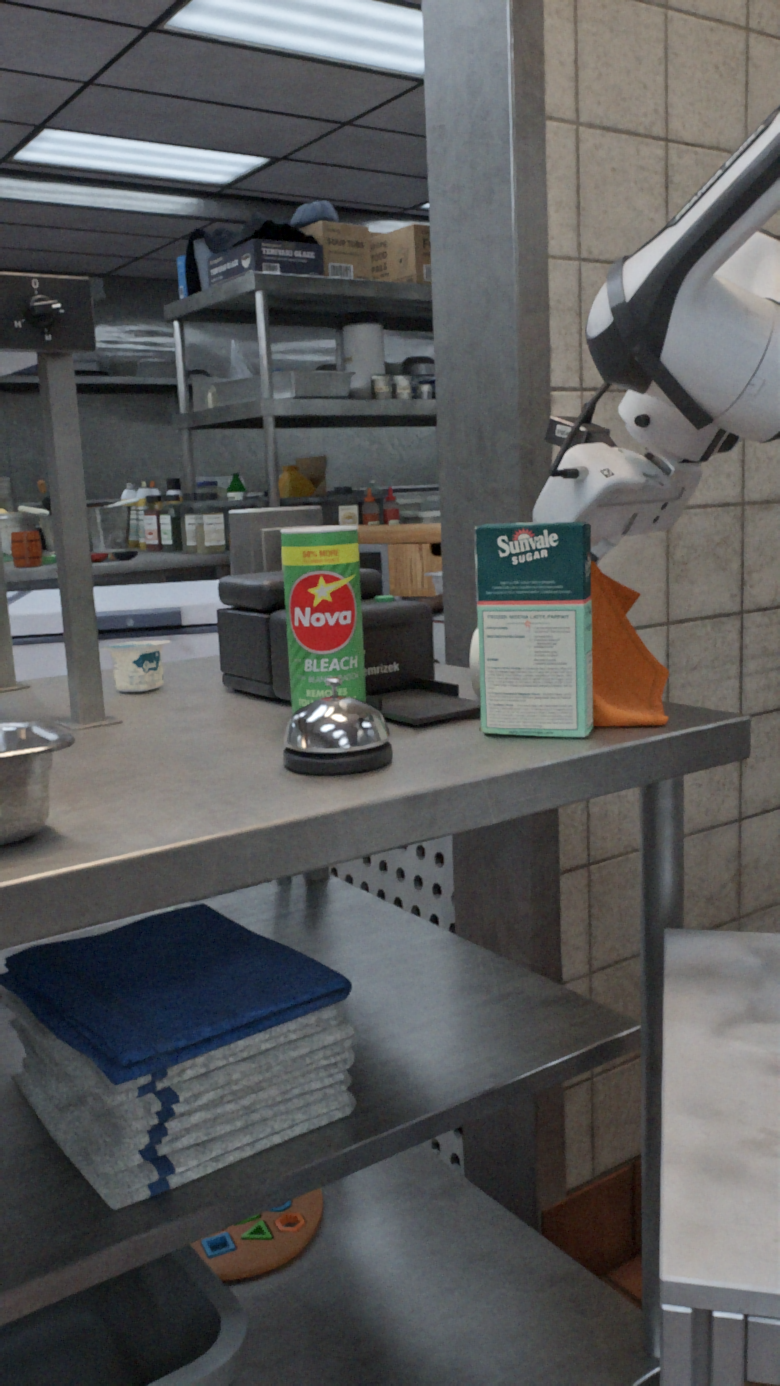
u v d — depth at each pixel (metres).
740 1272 0.561
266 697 1.201
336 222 4.294
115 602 2.704
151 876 0.702
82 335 1.002
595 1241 1.602
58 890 0.669
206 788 0.840
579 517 0.951
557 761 0.882
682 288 0.791
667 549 1.525
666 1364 0.569
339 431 8.996
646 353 0.812
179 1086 0.895
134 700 1.219
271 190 6.362
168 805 0.798
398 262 4.387
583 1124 1.570
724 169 0.764
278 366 8.631
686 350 0.813
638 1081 1.623
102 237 6.689
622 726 0.984
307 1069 0.962
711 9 1.451
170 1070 0.887
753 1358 0.559
